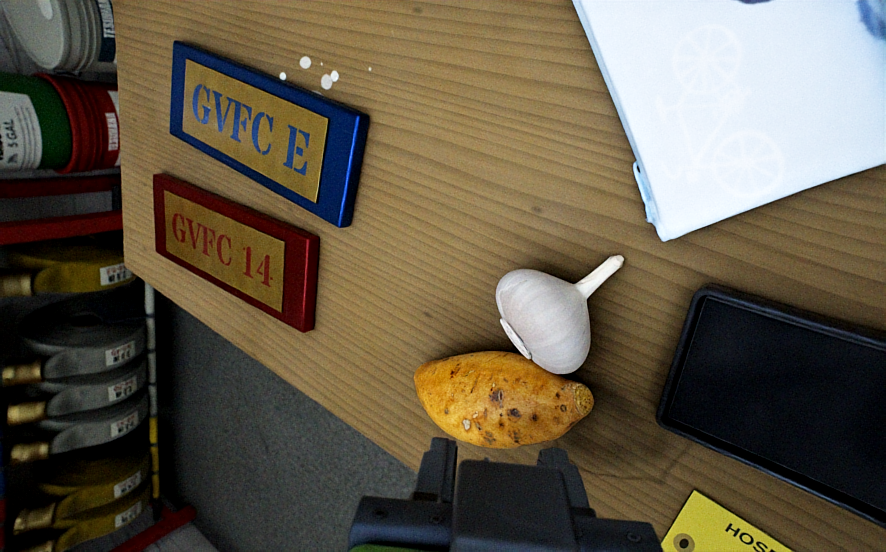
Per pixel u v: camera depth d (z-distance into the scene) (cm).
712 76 22.6
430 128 32.9
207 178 47.7
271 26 39.0
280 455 197.1
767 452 24.4
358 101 35.7
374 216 37.1
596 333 29.4
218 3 41.9
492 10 28.9
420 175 34.1
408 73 32.9
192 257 49.4
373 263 38.1
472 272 33.3
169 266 55.0
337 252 40.0
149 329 206.2
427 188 34.0
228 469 222.4
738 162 22.8
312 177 37.9
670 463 28.5
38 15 158.1
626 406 29.3
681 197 24.2
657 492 29.3
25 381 173.1
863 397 22.0
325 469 182.7
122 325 199.8
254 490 213.6
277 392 189.6
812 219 22.6
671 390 26.8
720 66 22.4
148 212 55.2
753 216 23.8
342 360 42.3
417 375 33.7
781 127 21.5
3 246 191.1
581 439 31.3
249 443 208.0
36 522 195.5
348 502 179.1
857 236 21.9
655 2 23.3
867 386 21.8
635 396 28.9
